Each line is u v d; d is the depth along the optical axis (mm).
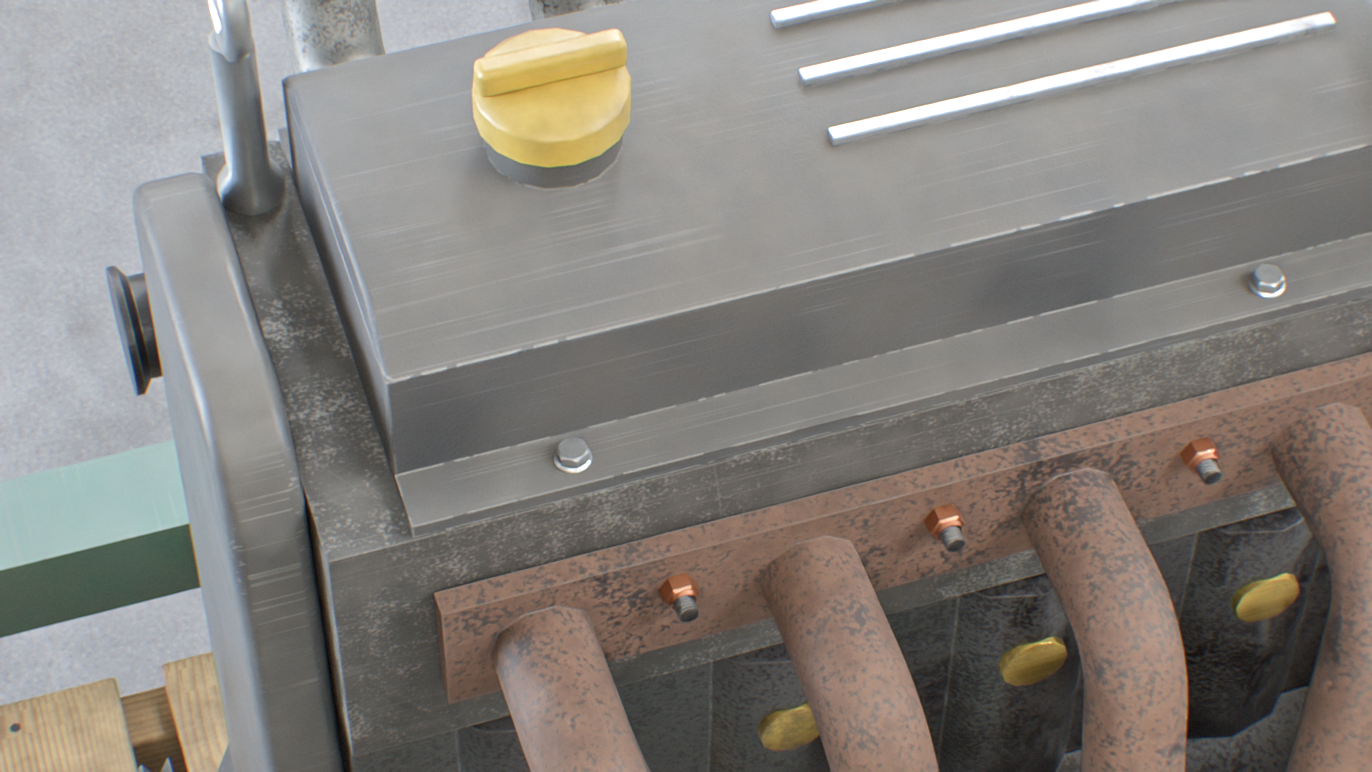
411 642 1126
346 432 1111
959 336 1134
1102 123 1109
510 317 1064
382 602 1103
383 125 1105
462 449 1093
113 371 2075
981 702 1278
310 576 1116
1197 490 1193
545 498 1090
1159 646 1121
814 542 1135
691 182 1089
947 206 1096
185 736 1749
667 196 1085
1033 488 1157
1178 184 1112
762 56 1128
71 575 1762
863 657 1105
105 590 1781
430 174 1091
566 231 1075
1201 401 1163
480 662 1128
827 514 1128
